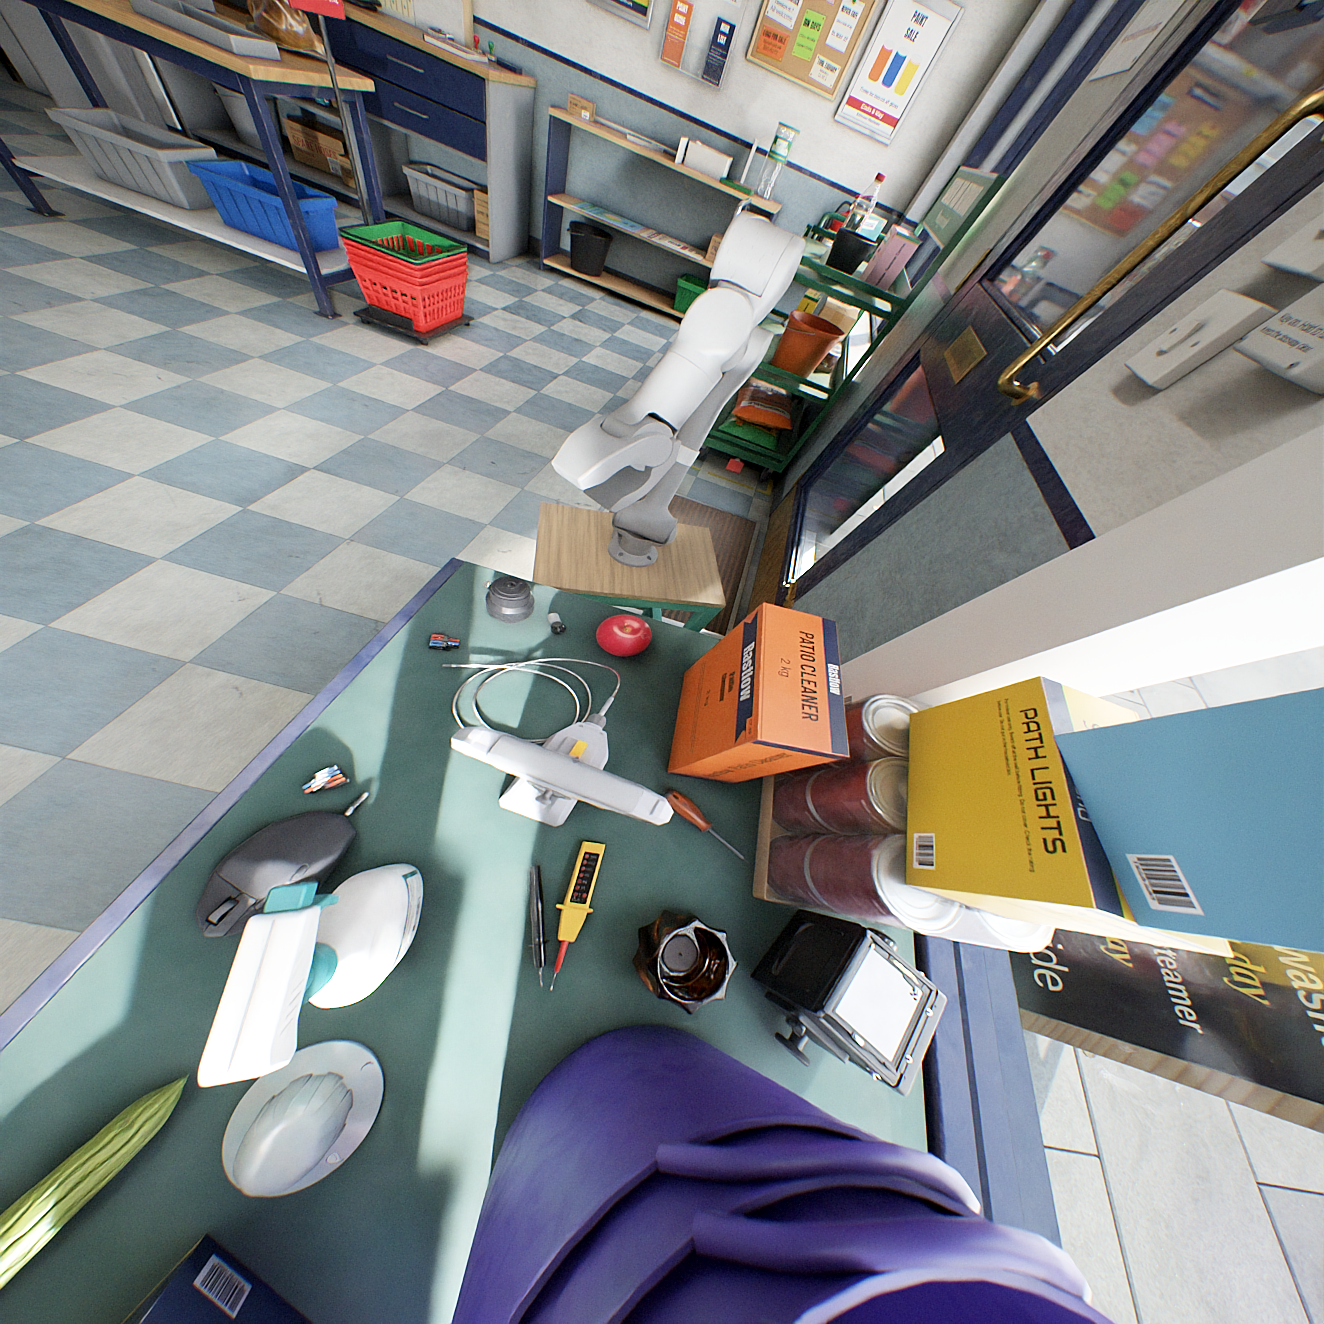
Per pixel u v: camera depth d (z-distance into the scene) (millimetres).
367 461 1530
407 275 1819
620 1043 368
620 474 536
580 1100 300
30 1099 304
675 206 2780
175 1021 341
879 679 591
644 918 468
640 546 852
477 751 282
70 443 1250
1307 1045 624
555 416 2022
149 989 347
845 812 444
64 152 2173
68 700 906
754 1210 185
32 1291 266
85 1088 313
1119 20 1402
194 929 372
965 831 347
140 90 2215
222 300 1833
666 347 2851
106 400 1372
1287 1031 642
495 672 584
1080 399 581
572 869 476
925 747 435
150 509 1201
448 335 2176
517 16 2261
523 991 408
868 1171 191
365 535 1348
